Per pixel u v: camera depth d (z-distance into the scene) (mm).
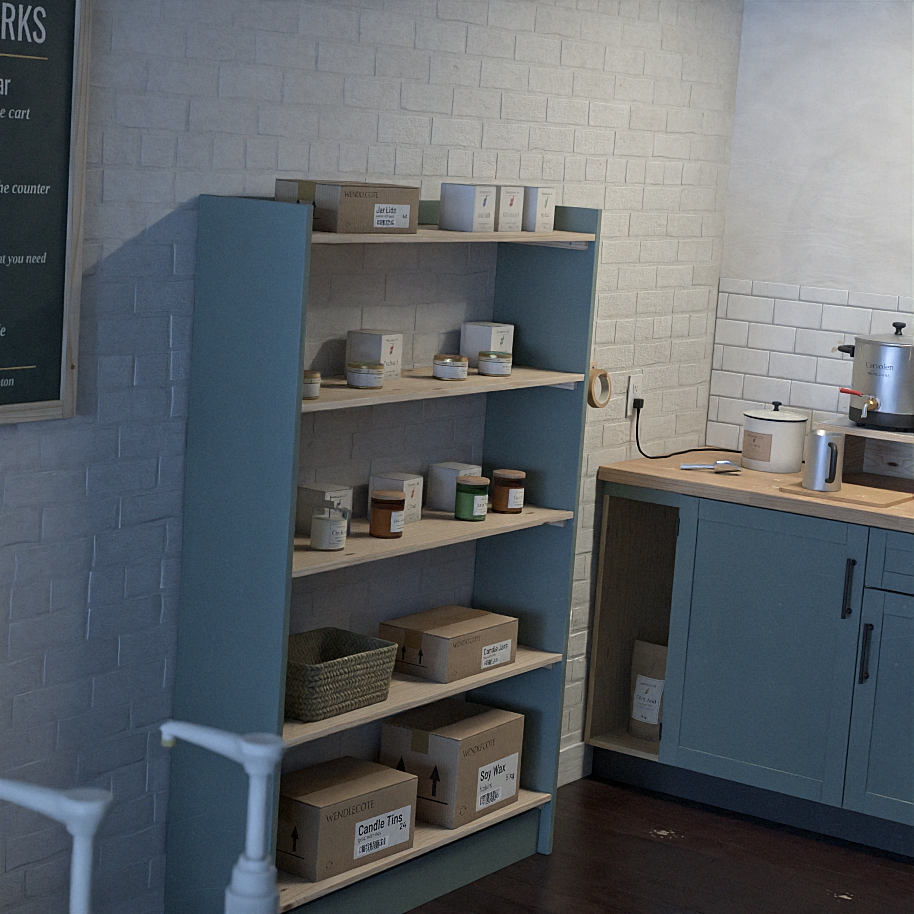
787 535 5645
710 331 6369
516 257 5306
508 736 5223
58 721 4270
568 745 6011
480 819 5151
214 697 4481
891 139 6034
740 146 6296
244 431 4372
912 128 5997
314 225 4434
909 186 6017
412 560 5230
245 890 1684
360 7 4751
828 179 6151
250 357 4346
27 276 4003
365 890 4803
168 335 4380
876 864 5520
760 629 5713
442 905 5014
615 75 5706
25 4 3903
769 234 6269
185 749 4540
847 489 5720
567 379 5163
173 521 4475
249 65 4469
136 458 4353
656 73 5883
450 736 5048
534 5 5333
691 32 6013
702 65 6093
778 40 6199
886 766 5546
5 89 3892
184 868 4571
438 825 5081
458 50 5085
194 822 4543
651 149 5919
